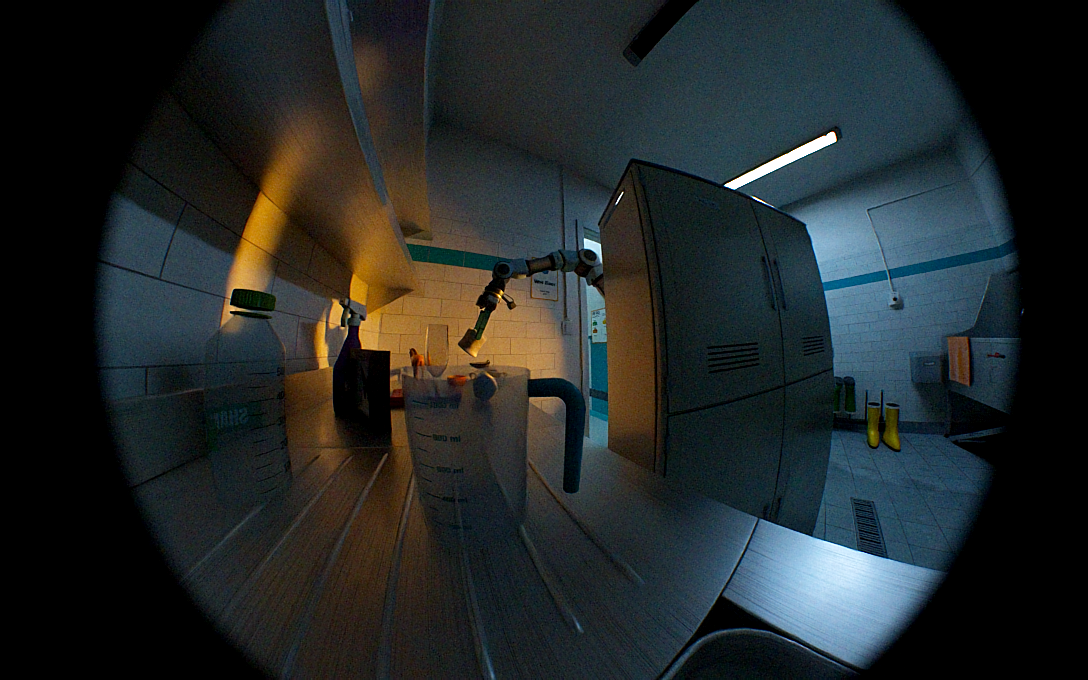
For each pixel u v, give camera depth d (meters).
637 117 1.086
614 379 0.478
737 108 0.842
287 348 0.254
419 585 0.066
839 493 0.513
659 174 0.353
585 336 1.427
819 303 0.384
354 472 0.157
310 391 0.304
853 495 0.446
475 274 1.093
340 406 0.311
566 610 0.062
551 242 1.390
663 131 1.166
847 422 0.974
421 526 0.115
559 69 0.798
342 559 0.063
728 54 0.548
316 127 0.113
